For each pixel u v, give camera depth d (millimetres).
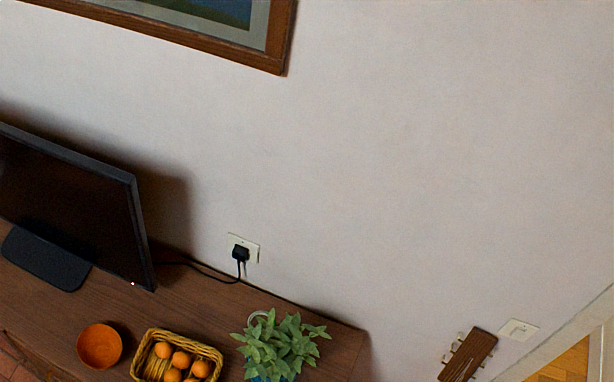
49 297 1175
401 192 893
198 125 959
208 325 1219
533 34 590
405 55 692
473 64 660
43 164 906
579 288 897
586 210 758
